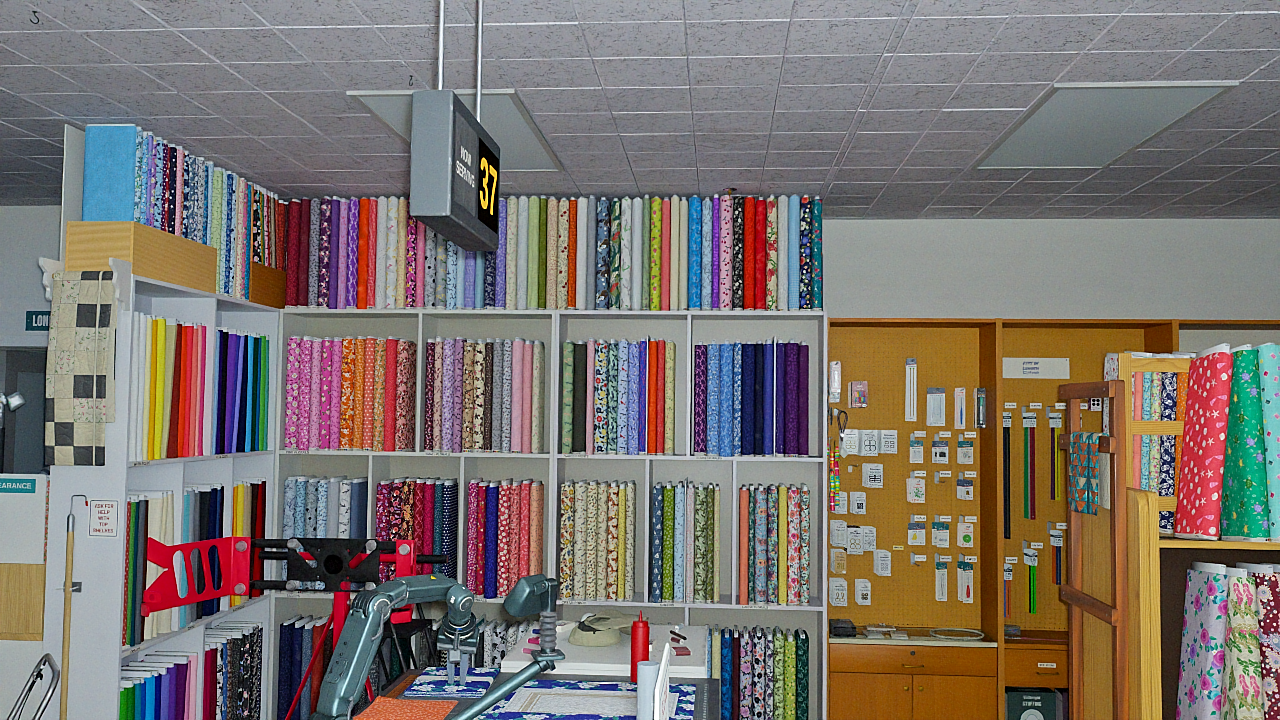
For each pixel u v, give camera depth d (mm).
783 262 5220
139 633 4143
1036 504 5595
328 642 5287
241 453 4976
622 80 3518
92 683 3969
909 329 5691
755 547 5172
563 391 5277
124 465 4006
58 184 5277
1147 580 3046
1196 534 3100
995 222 5923
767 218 5258
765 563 5157
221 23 3038
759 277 5225
